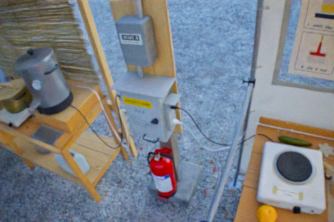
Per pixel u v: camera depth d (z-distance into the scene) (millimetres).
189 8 4947
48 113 1403
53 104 1365
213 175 1930
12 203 1911
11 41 1717
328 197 855
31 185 2042
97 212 1788
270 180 894
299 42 905
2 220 1788
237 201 1713
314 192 821
